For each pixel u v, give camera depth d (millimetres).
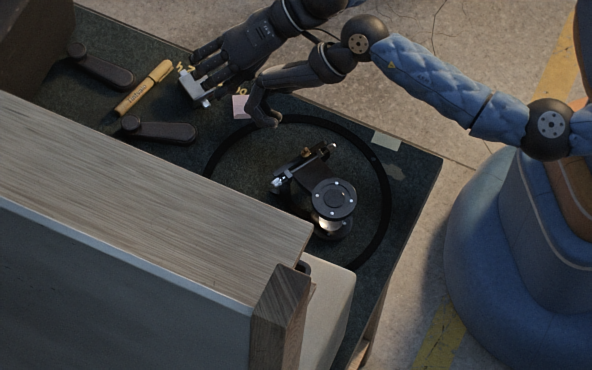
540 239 3021
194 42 3634
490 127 2200
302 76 2269
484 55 3658
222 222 1674
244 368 1663
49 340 1899
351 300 2215
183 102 2536
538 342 3173
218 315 1554
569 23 3709
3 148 1701
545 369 3230
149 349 1752
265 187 2474
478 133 2213
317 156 2406
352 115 3568
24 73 2415
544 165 3017
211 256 1656
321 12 2346
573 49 3677
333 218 2352
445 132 3560
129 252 1653
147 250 1655
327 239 2426
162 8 3672
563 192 2939
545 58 3662
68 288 1690
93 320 1750
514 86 3624
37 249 1622
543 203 2980
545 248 3010
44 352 1956
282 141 2512
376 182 2487
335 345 2257
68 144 1707
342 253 2429
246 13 3677
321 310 2116
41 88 2534
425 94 2220
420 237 3438
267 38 2375
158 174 1696
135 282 1577
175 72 2560
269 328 1510
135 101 2519
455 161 3527
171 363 1761
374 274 2416
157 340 1711
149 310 1634
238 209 1682
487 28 3692
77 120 2511
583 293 3074
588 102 2825
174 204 1681
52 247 1596
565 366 3194
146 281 1560
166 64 2545
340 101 3583
